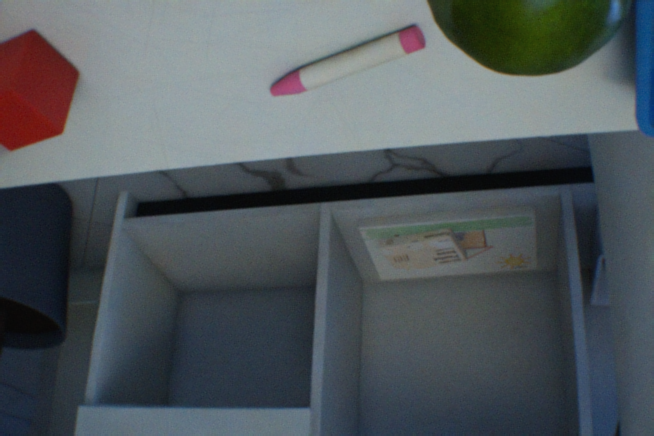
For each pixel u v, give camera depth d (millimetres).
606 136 817
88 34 352
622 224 761
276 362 1558
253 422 1181
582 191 1262
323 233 1334
